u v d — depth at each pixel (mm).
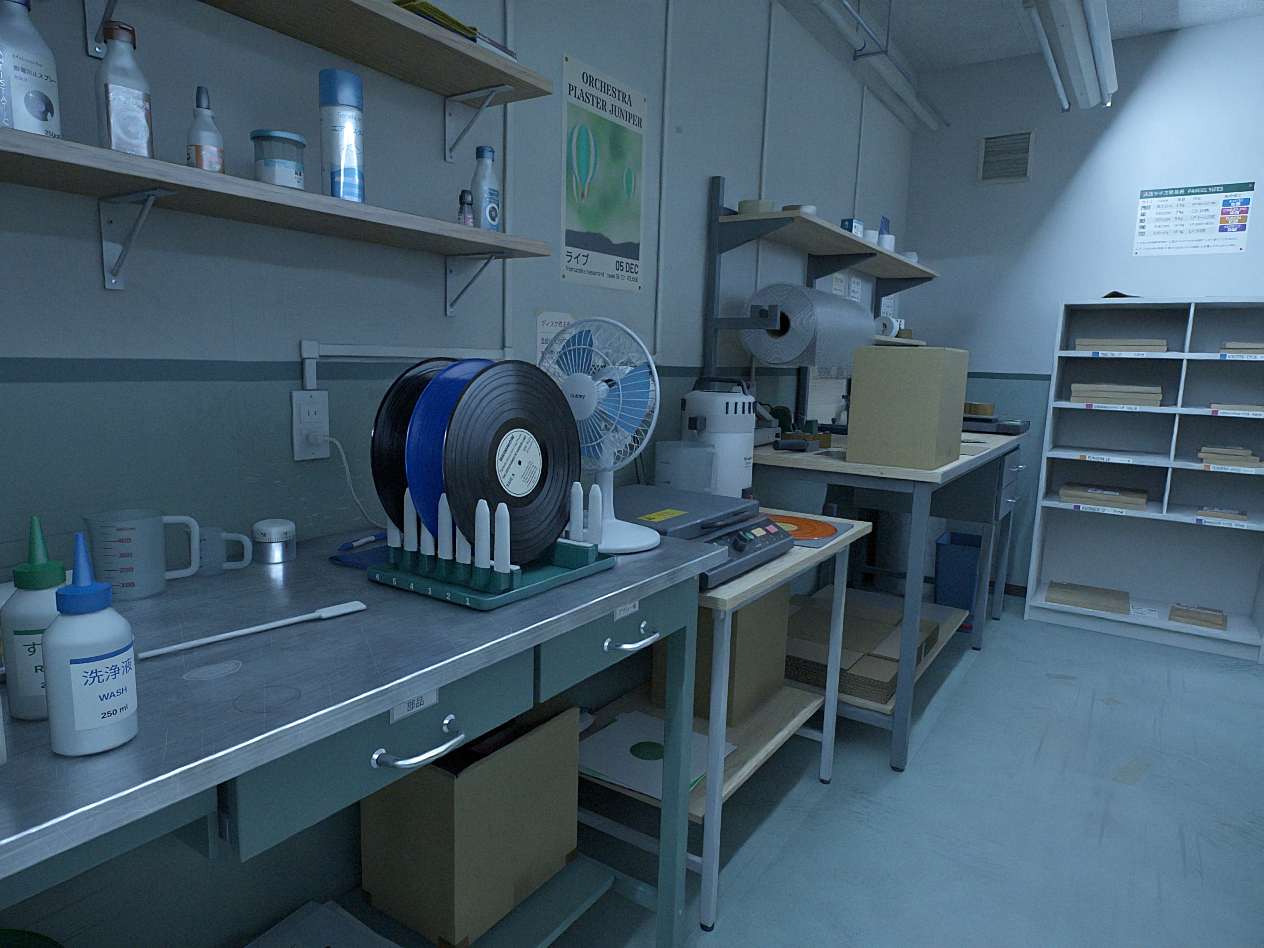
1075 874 1869
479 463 1088
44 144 842
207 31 1159
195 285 1185
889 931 1662
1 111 865
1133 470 3771
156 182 949
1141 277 3683
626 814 2059
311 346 1344
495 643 922
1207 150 3496
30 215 1005
